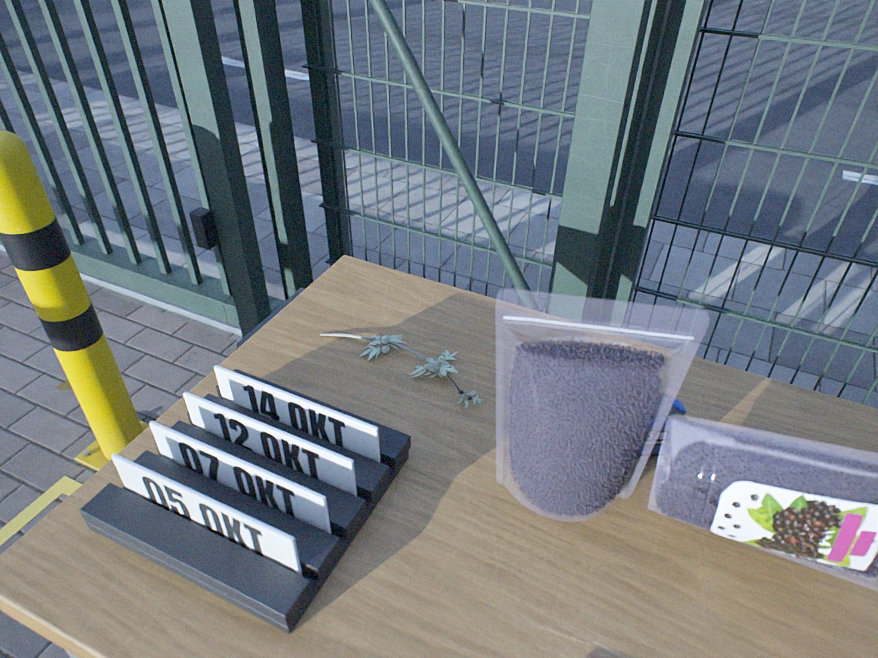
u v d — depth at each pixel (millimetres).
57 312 1468
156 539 580
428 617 558
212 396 718
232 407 706
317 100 1761
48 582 582
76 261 2277
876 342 2232
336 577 585
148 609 563
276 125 1696
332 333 845
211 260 2582
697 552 610
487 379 787
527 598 572
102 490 621
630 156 1327
